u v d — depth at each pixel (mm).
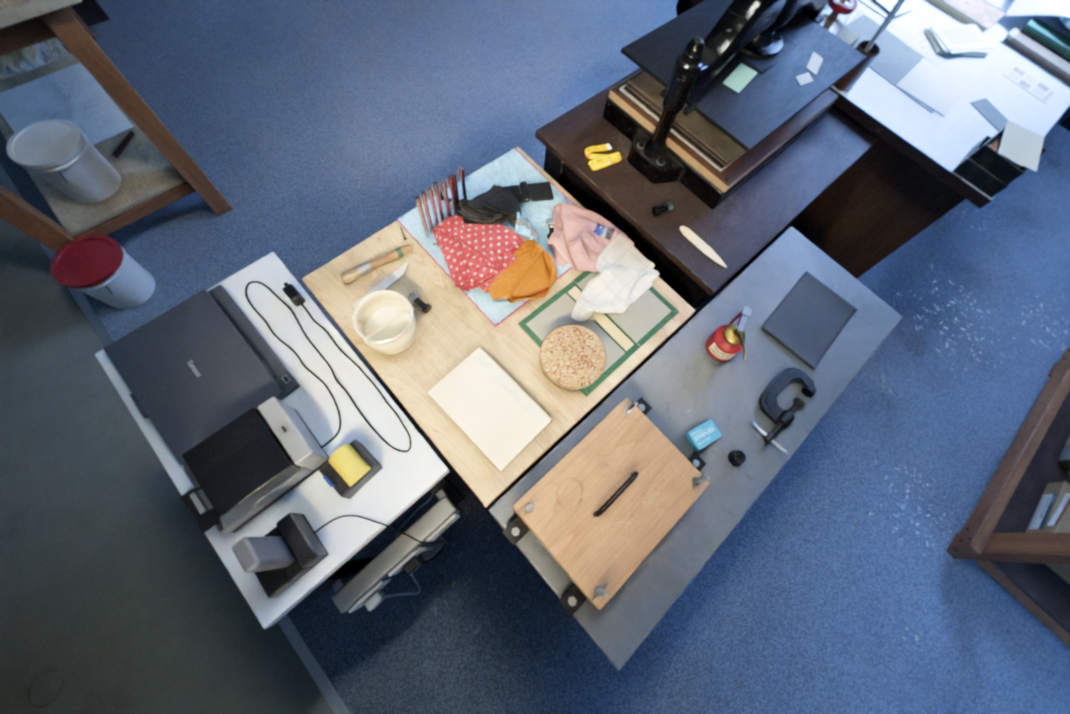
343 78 2297
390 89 2298
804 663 1475
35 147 1491
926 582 1611
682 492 839
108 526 1438
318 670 1344
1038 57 1498
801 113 1231
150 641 1335
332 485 790
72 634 1324
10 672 1277
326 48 2369
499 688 1371
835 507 1684
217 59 2265
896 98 1367
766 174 1246
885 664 1497
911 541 1662
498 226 1029
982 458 1818
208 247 1854
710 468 932
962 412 1891
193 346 899
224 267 1826
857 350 1076
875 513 1690
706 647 1466
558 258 1085
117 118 1813
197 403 858
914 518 1697
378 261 1024
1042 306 2154
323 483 850
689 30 1119
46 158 1479
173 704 1284
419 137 2193
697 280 1100
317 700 1318
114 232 1840
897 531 1671
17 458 1488
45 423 1537
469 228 1039
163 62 2223
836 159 1296
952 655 1527
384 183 2065
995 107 1393
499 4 2648
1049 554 1344
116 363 872
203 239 1866
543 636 1435
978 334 2055
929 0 1594
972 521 1615
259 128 2120
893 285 2117
